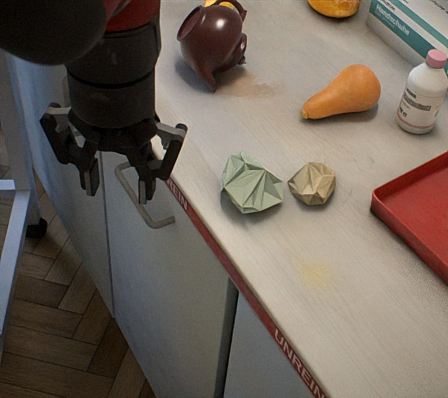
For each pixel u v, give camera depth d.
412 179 0.812
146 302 1.164
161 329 1.132
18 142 1.495
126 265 1.207
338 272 0.700
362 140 0.875
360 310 0.667
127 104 0.536
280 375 0.732
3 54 1.328
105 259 1.352
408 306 0.680
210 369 0.956
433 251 0.704
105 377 1.485
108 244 1.301
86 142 0.589
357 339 0.641
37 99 1.444
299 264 0.700
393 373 0.619
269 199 0.738
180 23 1.026
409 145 0.881
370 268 0.711
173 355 1.116
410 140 0.890
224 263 0.717
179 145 0.588
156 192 0.914
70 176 1.396
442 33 0.988
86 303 1.621
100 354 1.525
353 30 1.090
